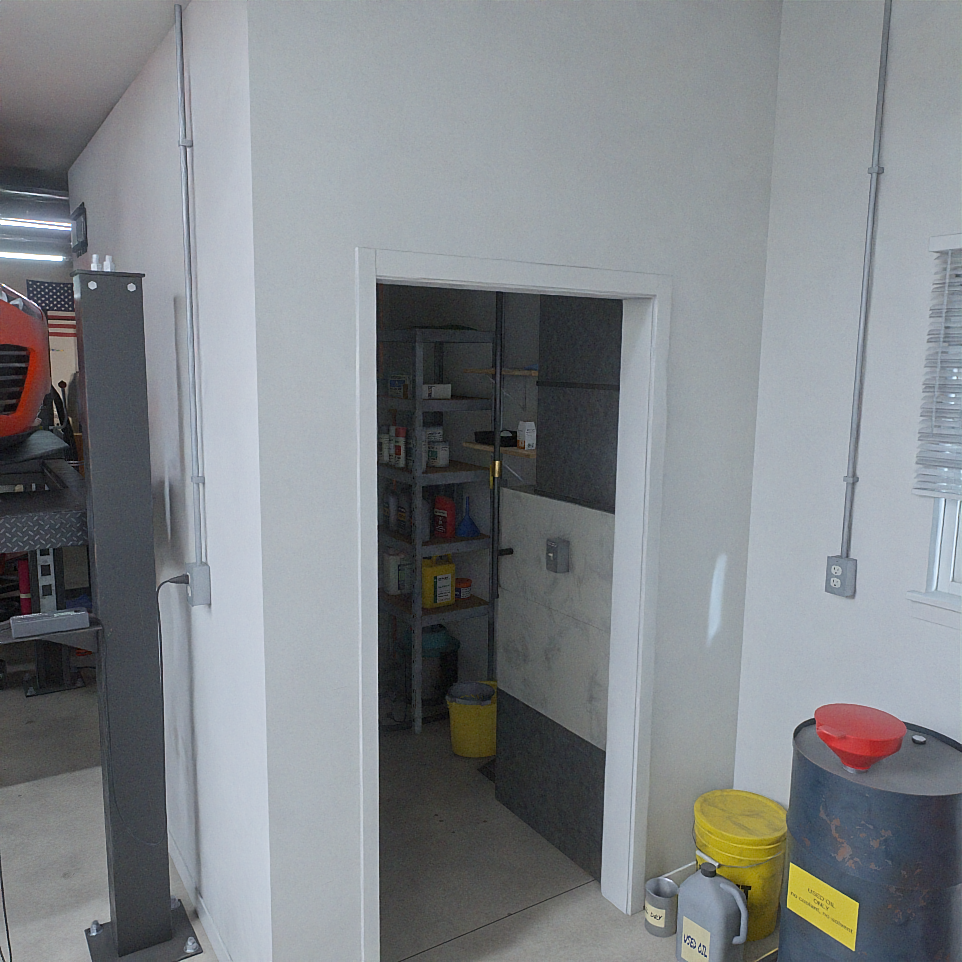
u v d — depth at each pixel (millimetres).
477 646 4501
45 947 2629
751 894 2666
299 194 1902
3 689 4609
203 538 2415
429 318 4691
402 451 4202
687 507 2725
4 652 5198
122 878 2546
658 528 2644
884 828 2032
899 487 2438
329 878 2184
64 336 12429
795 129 2646
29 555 4505
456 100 2083
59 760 3833
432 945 2662
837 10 2498
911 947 2059
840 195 2531
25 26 2322
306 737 2094
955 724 2348
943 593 2395
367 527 2090
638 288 2466
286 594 2014
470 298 4318
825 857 2132
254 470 1968
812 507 2690
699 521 2765
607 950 2651
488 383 4232
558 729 3134
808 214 2628
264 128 1841
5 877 2975
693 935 2547
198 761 2665
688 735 2879
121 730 2486
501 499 3352
